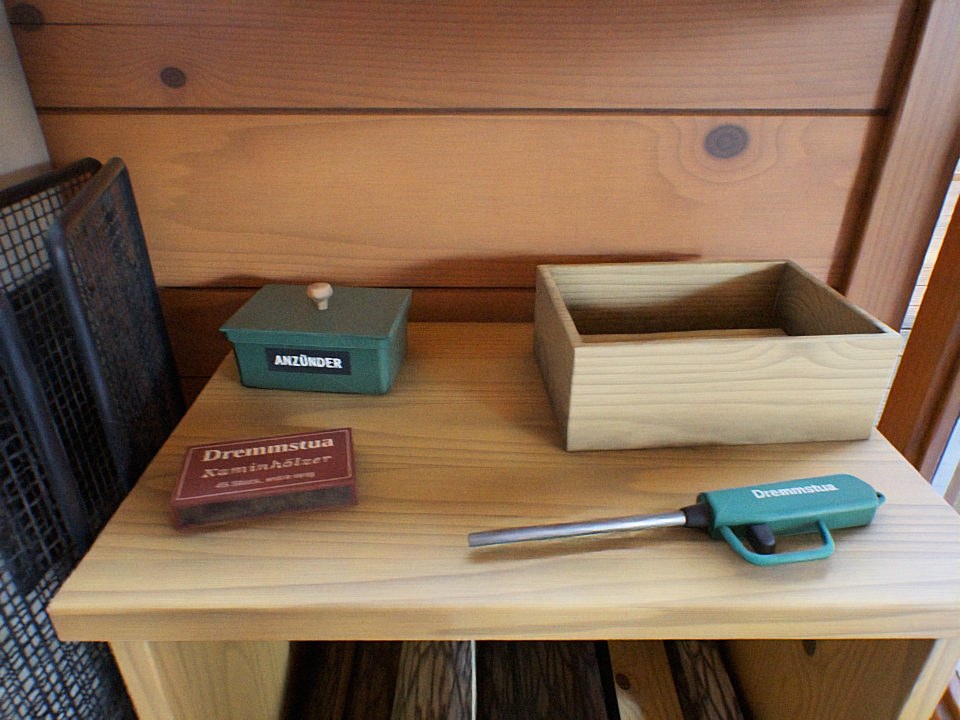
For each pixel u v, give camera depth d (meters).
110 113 0.588
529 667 0.618
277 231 0.639
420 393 0.540
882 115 0.592
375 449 0.471
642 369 0.440
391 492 0.429
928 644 0.390
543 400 0.531
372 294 0.578
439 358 0.594
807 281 0.544
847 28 0.558
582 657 0.590
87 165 0.544
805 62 0.570
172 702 0.414
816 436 0.479
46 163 0.598
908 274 0.645
